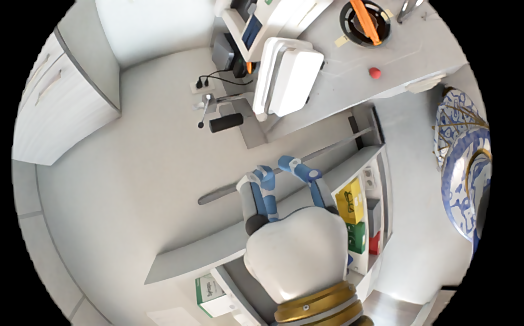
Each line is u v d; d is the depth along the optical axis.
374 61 0.177
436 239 0.393
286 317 0.054
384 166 0.824
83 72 0.153
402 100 0.584
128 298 0.376
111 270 0.379
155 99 0.548
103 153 0.444
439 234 0.373
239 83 0.673
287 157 0.193
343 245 0.077
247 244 0.095
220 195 0.590
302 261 0.072
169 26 0.392
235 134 0.669
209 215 0.601
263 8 0.205
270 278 0.074
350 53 0.214
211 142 0.629
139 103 0.519
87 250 0.335
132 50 0.399
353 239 0.759
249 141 0.666
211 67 0.650
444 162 0.165
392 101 0.662
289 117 0.498
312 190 0.141
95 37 0.147
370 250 0.863
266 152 0.715
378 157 0.931
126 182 0.484
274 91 0.333
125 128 0.492
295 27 0.249
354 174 0.615
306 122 0.436
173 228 0.541
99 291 0.292
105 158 0.448
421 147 0.548
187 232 0.560
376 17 0.093
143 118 0.526
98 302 0.248
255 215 0.106
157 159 0.543
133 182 0.496
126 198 0.477
